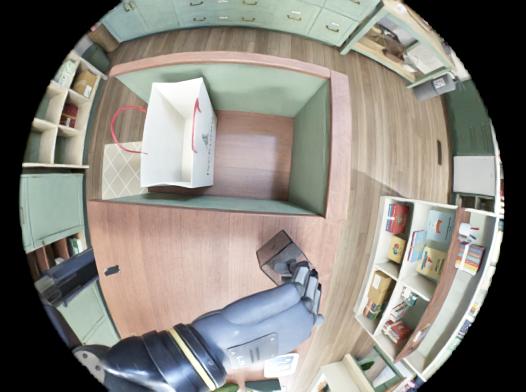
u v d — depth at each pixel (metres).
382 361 1.943
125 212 0.322
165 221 0.337
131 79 0.324
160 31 0.955
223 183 0.656
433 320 0.698
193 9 0.733
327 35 1.007
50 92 0.425
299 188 0.568
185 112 0.523
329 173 0.357
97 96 0.961
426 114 1.424
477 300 0.337
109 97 1.013
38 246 0.455
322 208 0.395
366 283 1.452
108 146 1.075
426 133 1.445
